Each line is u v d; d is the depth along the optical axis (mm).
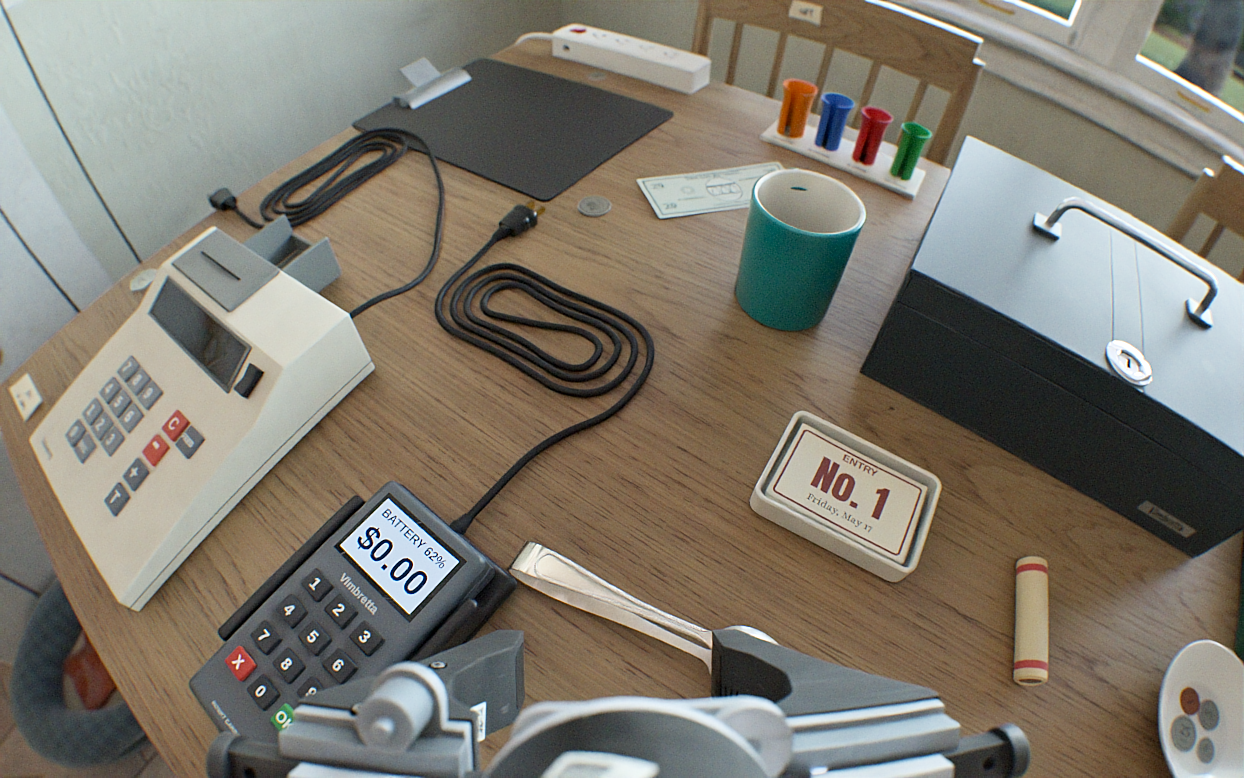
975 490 352
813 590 312
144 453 301
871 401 393
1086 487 344
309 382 339
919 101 658
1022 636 280
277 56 873
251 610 257
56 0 494
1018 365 321
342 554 275
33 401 362
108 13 576
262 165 970
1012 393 337
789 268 376
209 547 307
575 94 648
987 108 1007
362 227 492
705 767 70
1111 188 943
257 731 218
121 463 302
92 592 279
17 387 370
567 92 651
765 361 411
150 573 274
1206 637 281
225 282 354
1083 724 258
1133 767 239
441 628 261
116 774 738
